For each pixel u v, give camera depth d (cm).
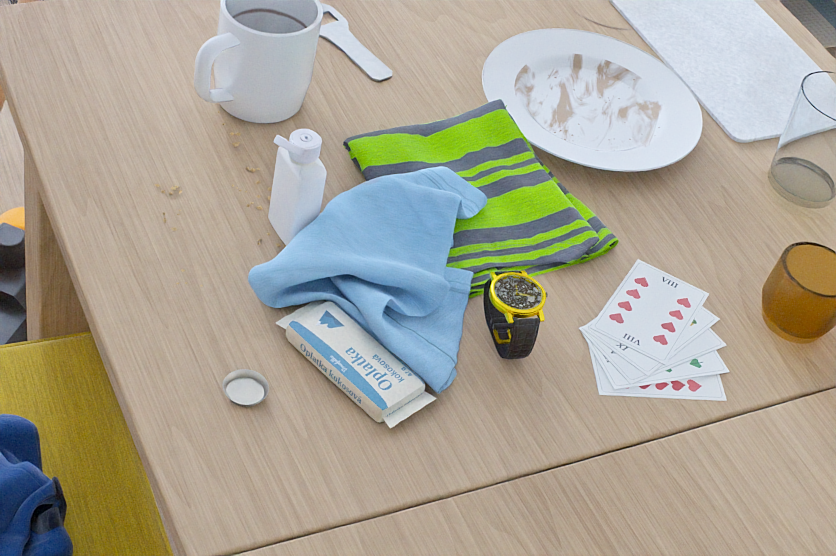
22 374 128.2
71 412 126.4
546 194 113.3
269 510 89.2
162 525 120.2
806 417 103.8
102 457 123.6
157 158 110.3
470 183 113.8
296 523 88.9
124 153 110.0
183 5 125.2
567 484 95.3
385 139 114.2
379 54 125.3
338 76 122.0
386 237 106.2
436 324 102.5
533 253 110.0
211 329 99.0
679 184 120.4
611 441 98.7
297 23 115.9
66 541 111.4
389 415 95.4
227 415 93.9
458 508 92.2
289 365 98.0
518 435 97.5
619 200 117.3
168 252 103.4
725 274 113.4
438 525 90.9
